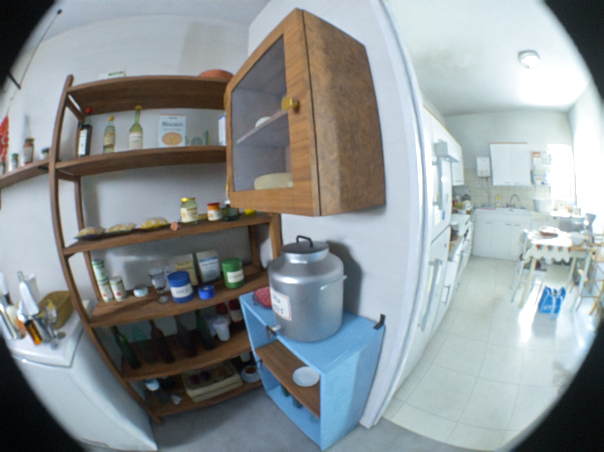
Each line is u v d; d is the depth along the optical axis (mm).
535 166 1740
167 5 621
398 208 519
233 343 940
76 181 558
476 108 2354
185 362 731
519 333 755
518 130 1906
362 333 552
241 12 936
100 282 614
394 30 418
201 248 1095
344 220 688
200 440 489
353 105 442
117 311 578
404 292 515
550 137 1287
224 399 801
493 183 2387
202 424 622
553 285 903
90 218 671
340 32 413
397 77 437
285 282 527
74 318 404
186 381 855
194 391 725
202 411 730
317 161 381
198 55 945
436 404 619
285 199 450
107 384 359
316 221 806
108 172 730
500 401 320
